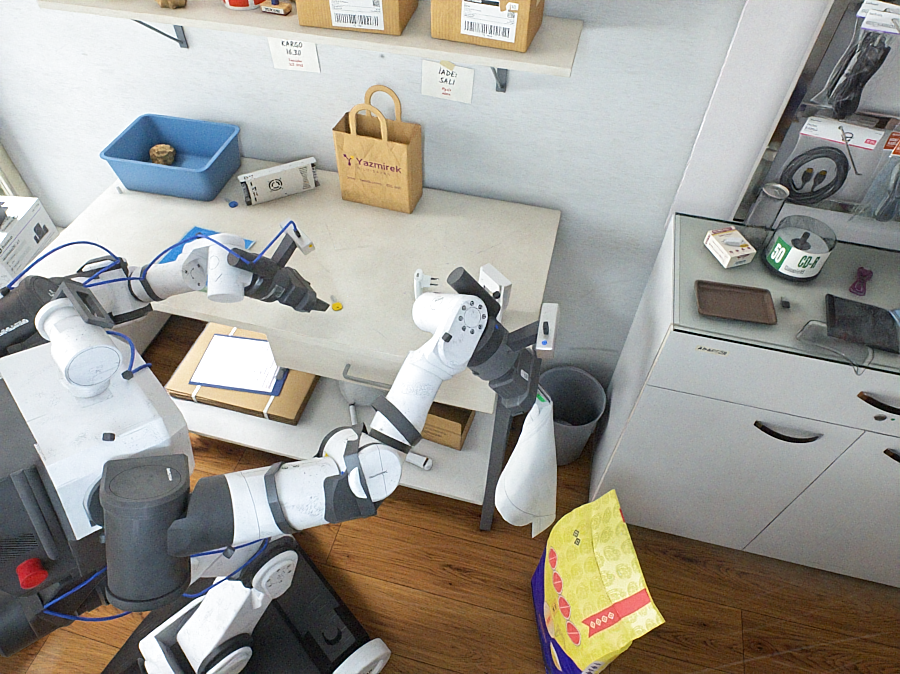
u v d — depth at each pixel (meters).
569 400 2.179
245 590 1.385
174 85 1.692
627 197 1.597
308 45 1.500
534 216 1.643
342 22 1.227
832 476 1.516
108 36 1.625
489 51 1.190
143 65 1.667
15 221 1.867
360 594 1.849
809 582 1.895
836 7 1.120
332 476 0.801
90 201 2.159
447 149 1.627
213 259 1.107
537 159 1.580
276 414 1.972
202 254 1.154
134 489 0.682
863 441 1.388
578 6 1.280
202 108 1.728
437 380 0.885
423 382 0.872
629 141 1.479
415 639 1.769
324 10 1.217
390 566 1.907
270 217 1.620
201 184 1.602
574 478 2.118
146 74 1.688
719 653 1.757
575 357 2.130
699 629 1.800
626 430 1.589
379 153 1.520
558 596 1.506
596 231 1.704
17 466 0.698
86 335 0.723
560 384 2.126
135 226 1.587
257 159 1.795
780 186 1.359
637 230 1.667
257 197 1.643
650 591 1.870
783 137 1.326
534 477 1.190
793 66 1.242
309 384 2.052
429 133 1.604
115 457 0.750
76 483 0.723
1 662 1.702
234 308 1.402
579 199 1.640
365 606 1.827
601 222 1.677
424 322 0.933
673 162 1.490
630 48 1.317
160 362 2.415
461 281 0.911
